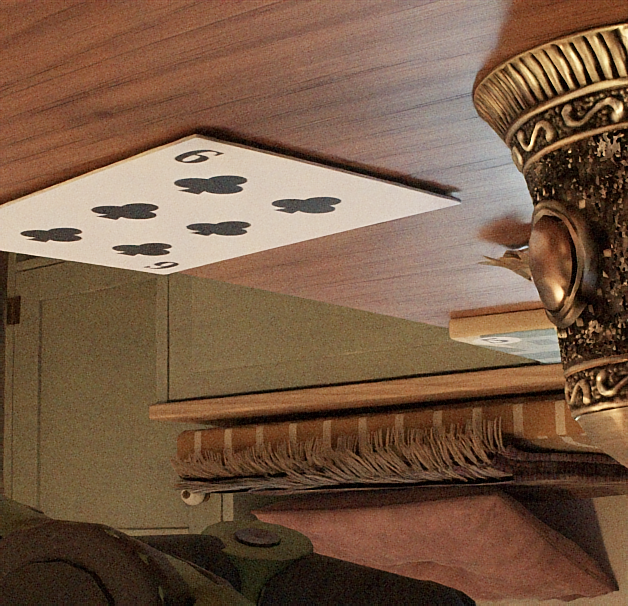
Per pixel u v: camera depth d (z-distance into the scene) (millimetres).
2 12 164
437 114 210
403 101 203
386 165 239
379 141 225
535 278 188
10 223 271
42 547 110
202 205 260
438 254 314
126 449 1906
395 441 1403
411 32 174
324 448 1462
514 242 301
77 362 1994
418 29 173
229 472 1572
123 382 1926
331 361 1501
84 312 1998
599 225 177
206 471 1586
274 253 313
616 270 175
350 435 1481
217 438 1604
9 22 168
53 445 2006
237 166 233
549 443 1349
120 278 1946
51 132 217
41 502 2009
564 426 1315
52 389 2022
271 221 273
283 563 166
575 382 185
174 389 1649
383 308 387
